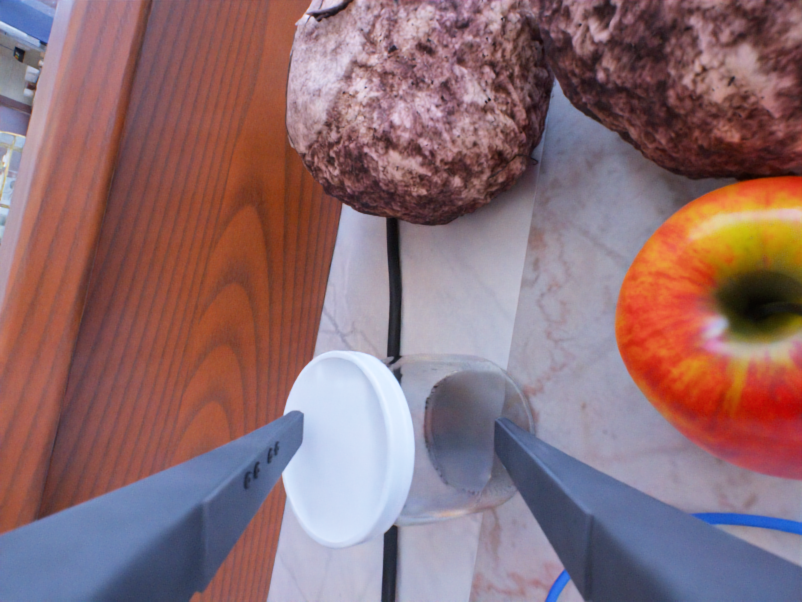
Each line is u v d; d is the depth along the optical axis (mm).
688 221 98
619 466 151
